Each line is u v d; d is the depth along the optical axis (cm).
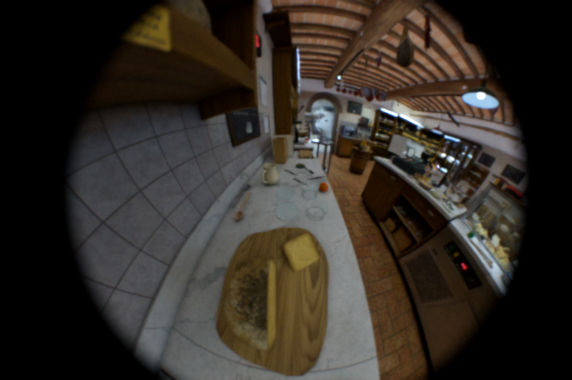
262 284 13.7
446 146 164.1
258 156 84.7
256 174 75.0
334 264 26.4
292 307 15.4
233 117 41.4
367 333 8.7
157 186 13.1
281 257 26.3
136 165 7.4
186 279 15.5
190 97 14.9
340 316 14.0
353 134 349.8
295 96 198.9
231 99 21.9
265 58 57.9
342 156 398.0
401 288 54.0
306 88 276.0
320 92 282.5
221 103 22.1
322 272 22.6
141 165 8.6
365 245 108.0
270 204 48.8
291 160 99.9
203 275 19.4
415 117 263.8
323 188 55.1
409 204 100.0
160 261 10.5
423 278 37.5
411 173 81.0
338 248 30.9
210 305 13.2
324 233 36.2
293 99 203.7
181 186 20.9
